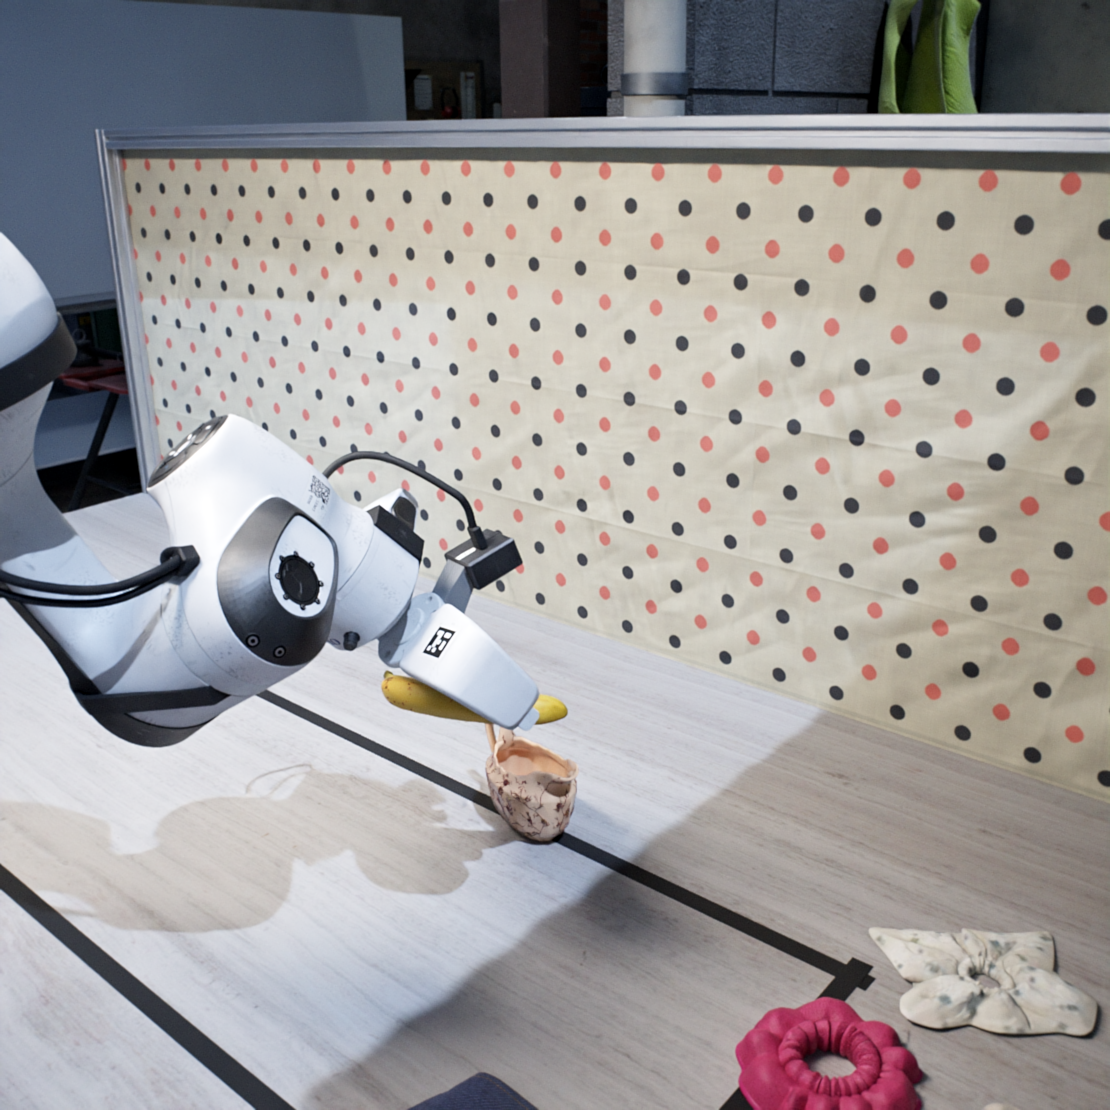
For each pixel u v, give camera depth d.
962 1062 0.790
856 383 1.139
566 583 1.475
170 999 0.858
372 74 4.853
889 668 1.203
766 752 1.187
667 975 0.878
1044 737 1.112
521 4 1.584
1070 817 1.067
